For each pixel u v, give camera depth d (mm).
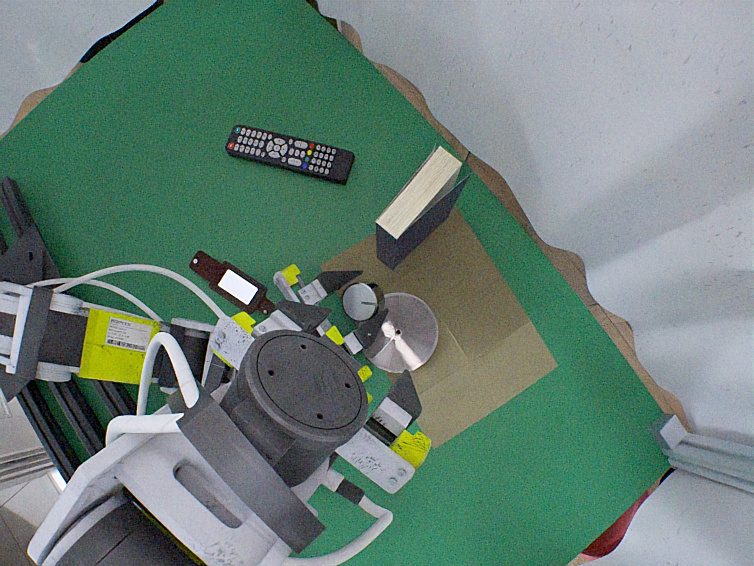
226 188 671
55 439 590
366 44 666
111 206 669
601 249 587
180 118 688
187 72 700
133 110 692
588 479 611
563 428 621
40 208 670
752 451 437
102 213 668
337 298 648
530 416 624
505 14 395
